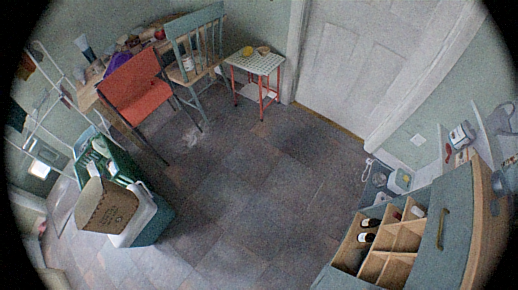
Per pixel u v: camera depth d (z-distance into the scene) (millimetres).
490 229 119
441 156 536
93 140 758
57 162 936
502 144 259
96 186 510
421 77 607
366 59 799
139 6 917
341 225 958
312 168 1163
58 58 535
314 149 1241
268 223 975
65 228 745
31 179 608
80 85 597
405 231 443
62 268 525
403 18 485
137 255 794
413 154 934
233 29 1106
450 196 277
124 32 970
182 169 1141
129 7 844
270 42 1038
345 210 1008
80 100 517
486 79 289
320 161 1191
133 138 1071
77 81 634
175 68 1031
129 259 767
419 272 233
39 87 469
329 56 946
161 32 650
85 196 458
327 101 1253
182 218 965
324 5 687
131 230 620
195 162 1172
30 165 589
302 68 1154
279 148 1241
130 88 623
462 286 95
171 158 1182
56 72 574
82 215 440
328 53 933
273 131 1316
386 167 1160
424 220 354
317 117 1396
